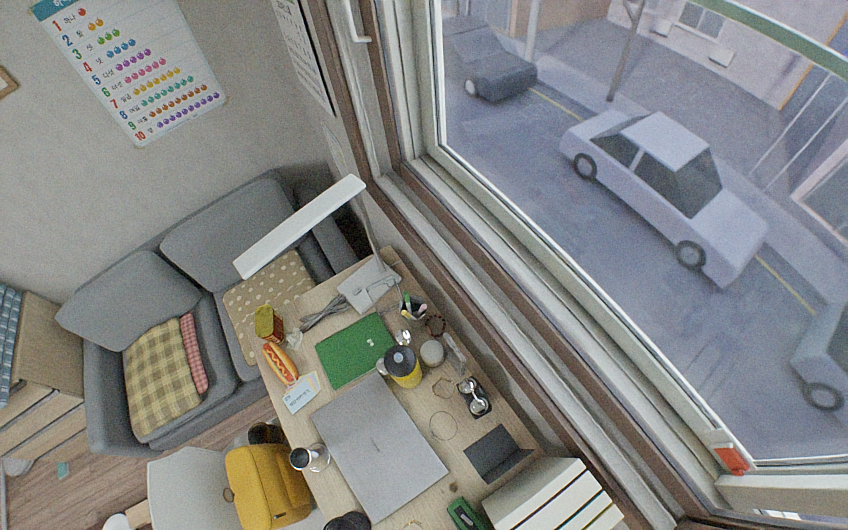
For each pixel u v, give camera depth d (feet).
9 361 2.769
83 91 2.593
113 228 3.902
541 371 1.963
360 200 2.377
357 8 1.735
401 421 2.535
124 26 2.439
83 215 3.481
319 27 1.852
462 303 2.388
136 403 3.692
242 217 4.052
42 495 4.042
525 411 2.631
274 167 4.945
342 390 2.763
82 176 3.171
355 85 2.161
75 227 3.499
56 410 3.430
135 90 2.959
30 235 3.107
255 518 2.210
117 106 2.941
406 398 2.694
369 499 2.232
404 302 2.904
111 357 4.197
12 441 3.174
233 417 4.904
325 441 2.481
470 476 2.331
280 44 3.613
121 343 4.101
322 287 3.322
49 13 1.905
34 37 1.947
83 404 3.739
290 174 5.223
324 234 4.655
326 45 1.933
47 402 3.236
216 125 3.904
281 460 2.841
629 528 1.640
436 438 2.506
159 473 2.305
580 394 1.863
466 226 2.291
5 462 4.109
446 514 2.195
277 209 4.320
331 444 2.467
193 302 4.561
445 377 2.763
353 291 3.165
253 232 4.308
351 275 3.295
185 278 4.481
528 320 2.101
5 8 1.620
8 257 3.035
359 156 2.795
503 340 2.157
